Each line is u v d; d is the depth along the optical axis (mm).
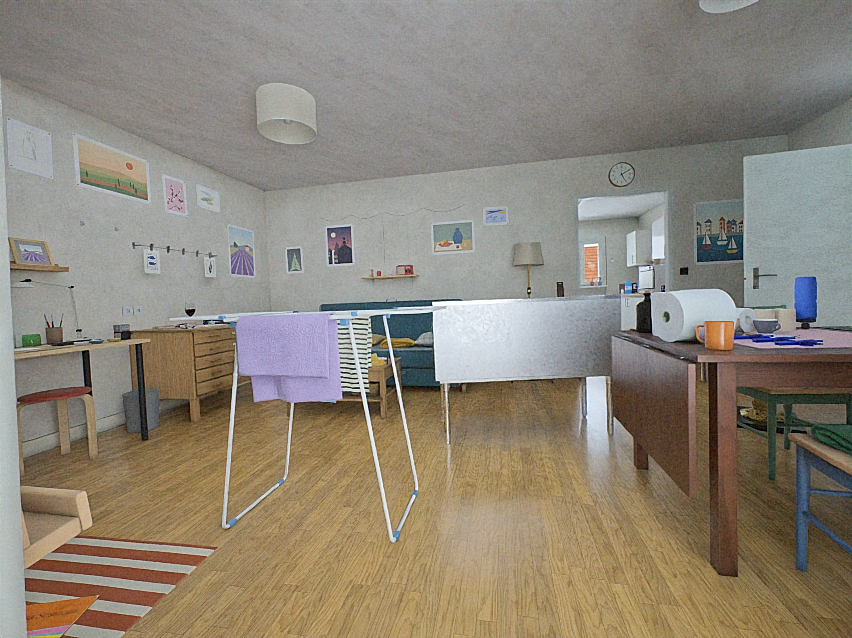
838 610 1056
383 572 1272
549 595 1147
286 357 1355
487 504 1663
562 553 1331
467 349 2321
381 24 2044
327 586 1219
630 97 2916
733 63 2525
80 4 1833
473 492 1770
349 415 3045
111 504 1789
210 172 4042
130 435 2765
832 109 3240
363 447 2367
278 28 2044
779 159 2959
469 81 2616
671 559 1280
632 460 2040
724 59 2477
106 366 2929
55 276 2614
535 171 4251
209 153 3668
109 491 1918
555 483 1824
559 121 3276
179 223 3633
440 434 2541
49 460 2354
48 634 1067
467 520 1550
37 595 1223
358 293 4748
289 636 1041
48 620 1116
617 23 2106
